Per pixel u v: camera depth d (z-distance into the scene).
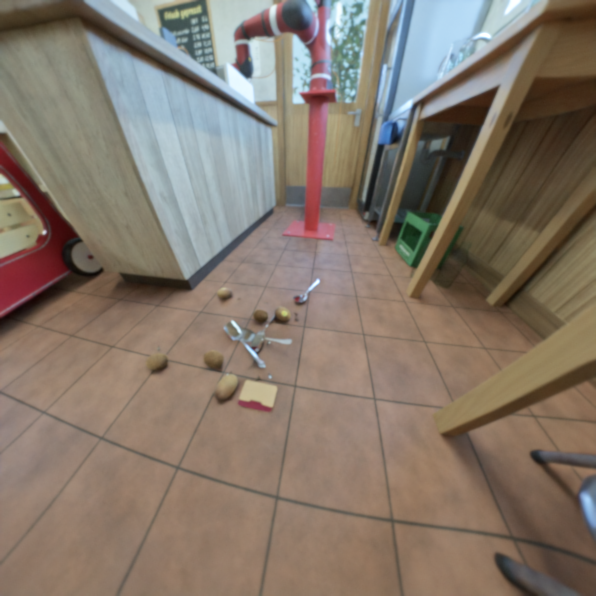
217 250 1.038
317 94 1.016
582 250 0.529
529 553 0.250
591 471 0.323
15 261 0.658
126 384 0.501
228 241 1.153
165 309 0.773
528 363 0.245
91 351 0.587
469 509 0.297
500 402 0.278
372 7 1.313
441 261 1.023
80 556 0.249
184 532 0.281
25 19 0.331
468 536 0.269
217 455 0.380
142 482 0.333
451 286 0.926
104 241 0.746
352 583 0.238
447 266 1.109
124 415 0.434
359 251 1.277
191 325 0.700
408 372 0.542
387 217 1.243
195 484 0.337
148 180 0.565
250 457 0.379
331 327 0.696
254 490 0.334
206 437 0.407
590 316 0.182
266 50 1.570
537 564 0.243
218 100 0.849
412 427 0.421
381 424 0.430
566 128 0.578
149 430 0.412
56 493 0.304
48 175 0.583
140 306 0.787
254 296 0.852
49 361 0.545
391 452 0.383
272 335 0.664
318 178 1.338
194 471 0.354
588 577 0.238
